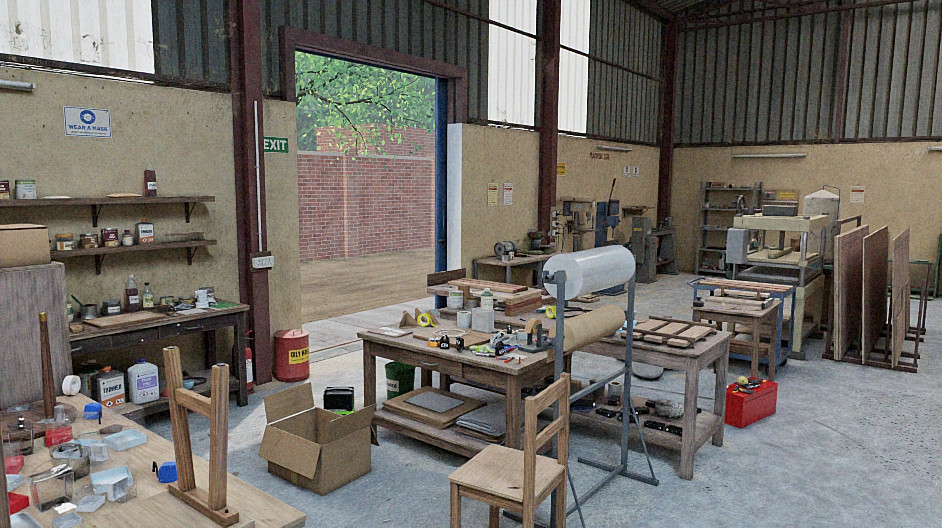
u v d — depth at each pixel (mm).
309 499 3466
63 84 4178
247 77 5013
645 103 12011
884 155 10312
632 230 10967
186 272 4971
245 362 4857
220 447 1625
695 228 12353
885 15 10199
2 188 3827
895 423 4637
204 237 5065
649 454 4079
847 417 4751
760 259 6514
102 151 4406
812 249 7564
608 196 10833
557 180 9417
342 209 14142
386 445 4184
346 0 6116
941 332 7519
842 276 6159
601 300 9380
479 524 3230
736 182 11793
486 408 4063
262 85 5475
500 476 2823
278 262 5644
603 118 10649
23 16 4050
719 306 5249
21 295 2529
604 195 10708
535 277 9086
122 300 4602
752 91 11558
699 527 3217
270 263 5256
